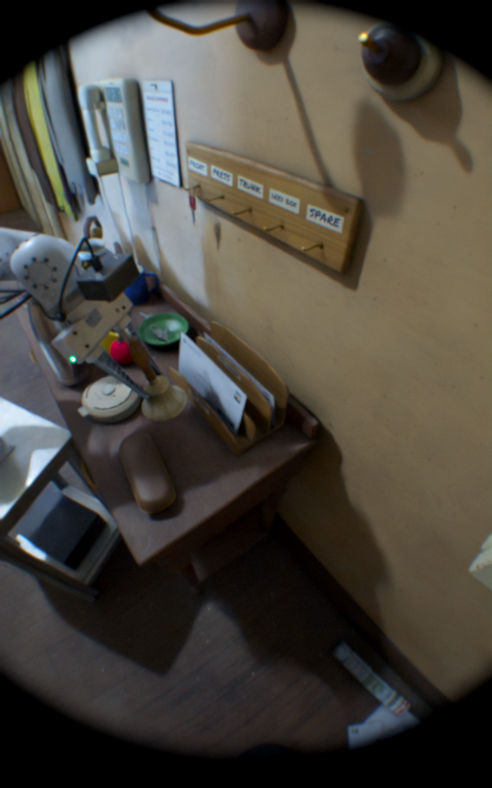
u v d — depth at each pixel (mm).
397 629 837
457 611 588
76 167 1040
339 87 333
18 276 410
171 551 597
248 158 500
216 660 985
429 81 253
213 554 1036
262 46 359
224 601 1109
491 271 308
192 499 570
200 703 897
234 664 978
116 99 655
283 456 630
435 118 278
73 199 1507
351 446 637
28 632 997
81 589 993
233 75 437
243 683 941
